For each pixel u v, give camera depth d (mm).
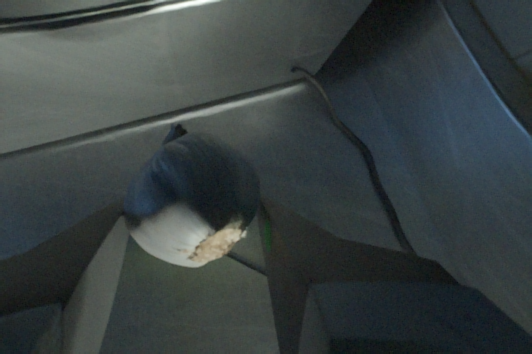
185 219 90
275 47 235
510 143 220
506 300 269
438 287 70
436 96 261
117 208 106
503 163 228
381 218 303
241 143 311
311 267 74
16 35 145
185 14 165
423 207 311
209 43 200
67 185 282
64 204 277
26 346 55
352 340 58
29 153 287
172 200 90
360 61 348
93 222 95
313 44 252
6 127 227
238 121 318
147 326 257
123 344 252
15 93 188
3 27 142
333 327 59
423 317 63
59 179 283
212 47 206
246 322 265
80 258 75
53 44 156
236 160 105
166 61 205
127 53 183
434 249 300
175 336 257
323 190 306
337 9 210
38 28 145
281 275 88
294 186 304
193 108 317
